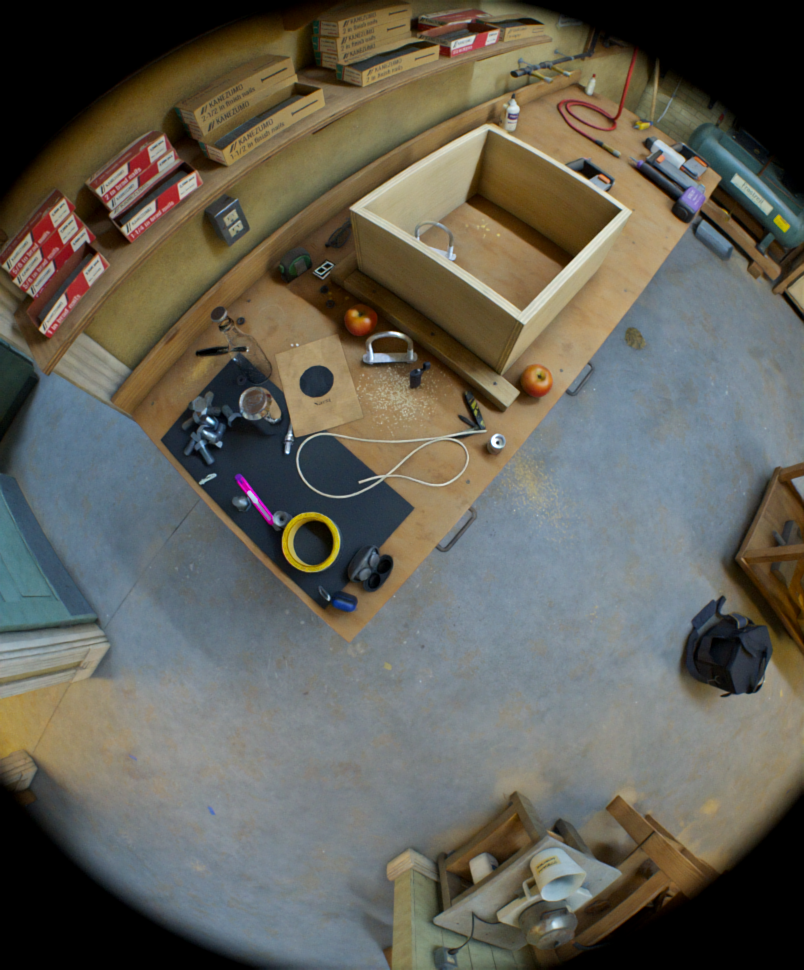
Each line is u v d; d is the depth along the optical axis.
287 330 0.975
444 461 0.928
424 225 0.992
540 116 1.127
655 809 1.561
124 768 1.591
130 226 0.461
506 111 1.011
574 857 1.085
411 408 0.945
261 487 0.916
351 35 0.477
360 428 0.938
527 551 1.773
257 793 1.600
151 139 0.435
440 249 1.011
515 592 1.748
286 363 0.960
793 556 1.242
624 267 1.013
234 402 0.945
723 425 1.863
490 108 1.049
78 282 0.448
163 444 0.934
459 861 1.406
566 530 1.786
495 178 0.949
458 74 0.865
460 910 1.050
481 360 0.923
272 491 0.915
